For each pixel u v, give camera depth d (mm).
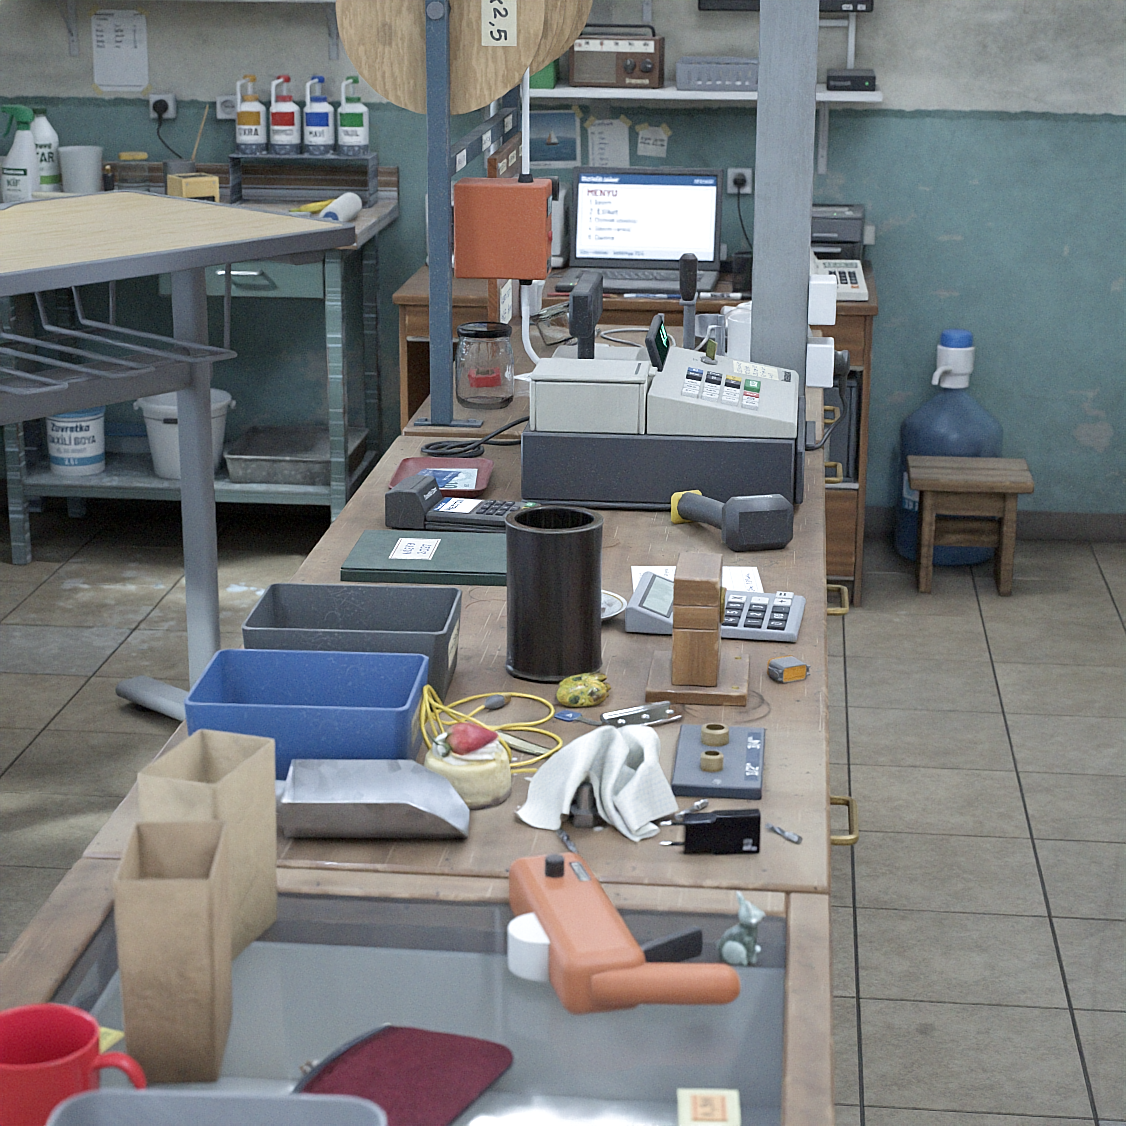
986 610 5513
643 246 5620
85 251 3863
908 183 5879
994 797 4385
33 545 6010
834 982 3644
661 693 2225
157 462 5820
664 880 1837
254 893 1720
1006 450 6053
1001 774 4498
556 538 2234
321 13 5911
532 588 2255
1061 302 5926
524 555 2250
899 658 5173
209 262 3918
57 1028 1464
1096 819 4284
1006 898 3949
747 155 5901
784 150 3129
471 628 2449
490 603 2534
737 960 1693
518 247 3331
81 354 4164
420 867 1857
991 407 6024
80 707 4837
